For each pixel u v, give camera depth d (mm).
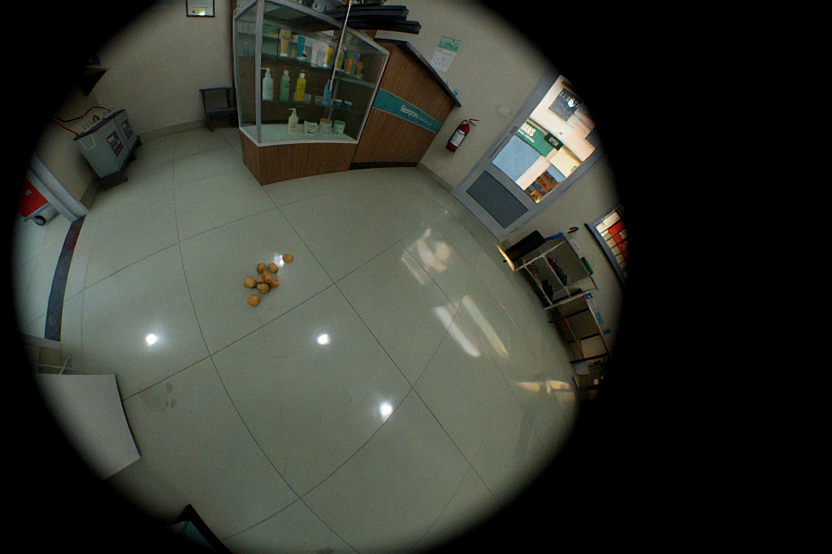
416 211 1281
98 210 621
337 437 395
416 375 553
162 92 992
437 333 679
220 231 745
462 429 426
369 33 1341
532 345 756
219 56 1031
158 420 294
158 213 721
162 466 215
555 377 606
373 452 374
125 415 257
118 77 572
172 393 356
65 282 364
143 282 516
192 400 366
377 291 745
